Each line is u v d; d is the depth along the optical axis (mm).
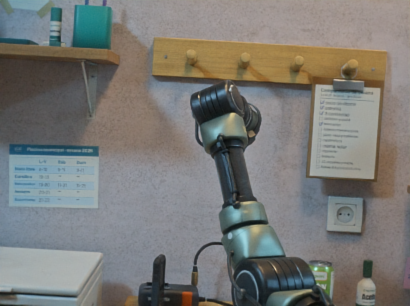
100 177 1763
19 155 1757
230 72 1734
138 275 1777
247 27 1744
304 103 1755
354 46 1748
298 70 1735
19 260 1571
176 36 1744
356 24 1745
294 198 1768
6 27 1741
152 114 1755
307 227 1773
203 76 1734
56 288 1371
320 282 1678
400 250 1777
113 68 1748
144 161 1761
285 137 1760
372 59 1734
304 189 1767
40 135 1756
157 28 1743
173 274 1778
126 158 1760
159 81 1750
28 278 1424
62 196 1764
